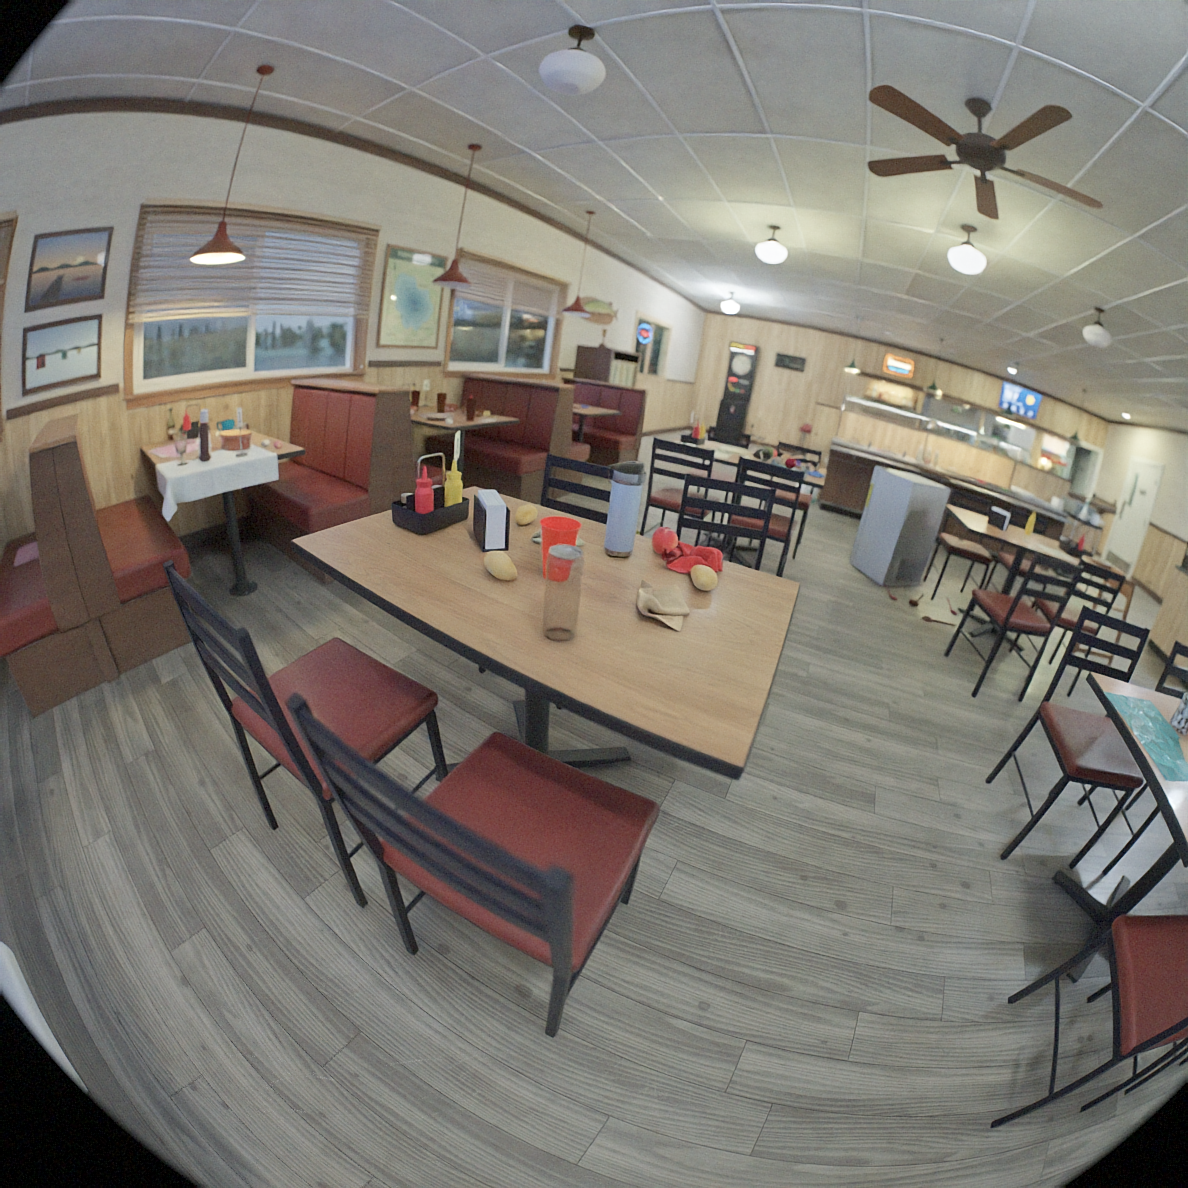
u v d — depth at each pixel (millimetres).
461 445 3319
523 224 4146
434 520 1208
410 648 1878
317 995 538
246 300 2029
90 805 592
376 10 909
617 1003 720
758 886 1065
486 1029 603
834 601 2963
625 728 670
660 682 770
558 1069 540
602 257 5649
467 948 792
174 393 1817
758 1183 247
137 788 767
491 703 1667
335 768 468
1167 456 4303
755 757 1579
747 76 1510
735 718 702
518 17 1155
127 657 1153
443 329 3764
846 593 3116
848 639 2494
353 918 770
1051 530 4066
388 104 1812
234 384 2199
